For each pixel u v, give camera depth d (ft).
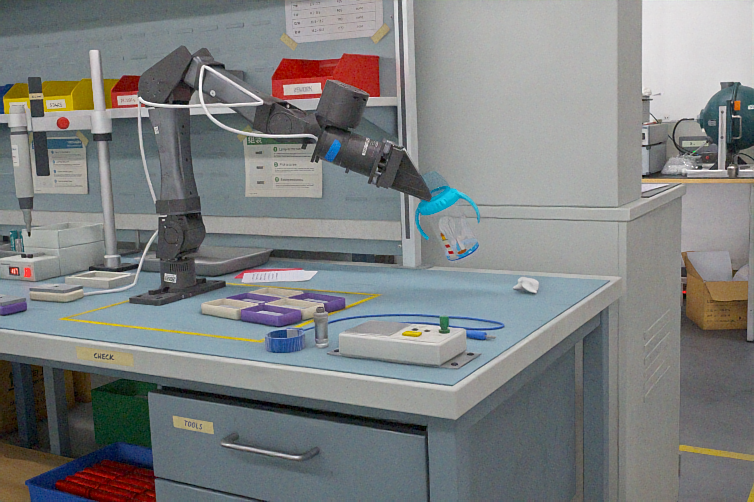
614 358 5.898
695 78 16.916
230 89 5.015
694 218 17.302
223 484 4.337
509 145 6.038
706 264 15.048
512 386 4.171
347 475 3.962
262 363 3.886
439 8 6.141
